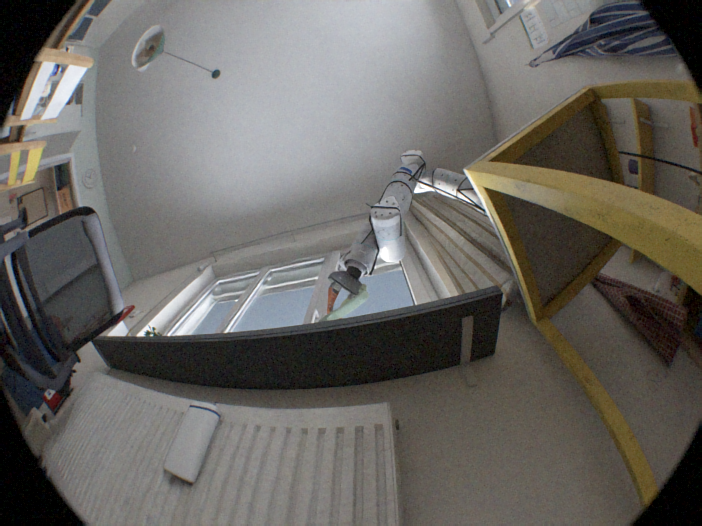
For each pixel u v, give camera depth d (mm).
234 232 2240
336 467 274
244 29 1406
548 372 413
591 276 433
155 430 315
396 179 872
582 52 461
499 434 336
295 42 1521
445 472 304
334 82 1702
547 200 197
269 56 1568
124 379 634
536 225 421
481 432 358
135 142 1778
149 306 1420
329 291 760
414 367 543
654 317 277
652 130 304
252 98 1734
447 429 393
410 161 928
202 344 539
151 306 1409
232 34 1415
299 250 1932
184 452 250
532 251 444
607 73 411
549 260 451
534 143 328
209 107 1732
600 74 460
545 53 758
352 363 537
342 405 518
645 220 70
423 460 342
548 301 496
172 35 1271
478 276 681
